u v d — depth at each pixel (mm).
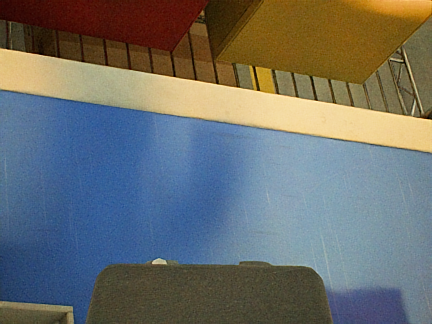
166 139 542
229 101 583
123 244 493
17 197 478
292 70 1131
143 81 559
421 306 568
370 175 605
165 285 125
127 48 1034
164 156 535
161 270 129
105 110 532
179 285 125
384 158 619
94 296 123
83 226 488
